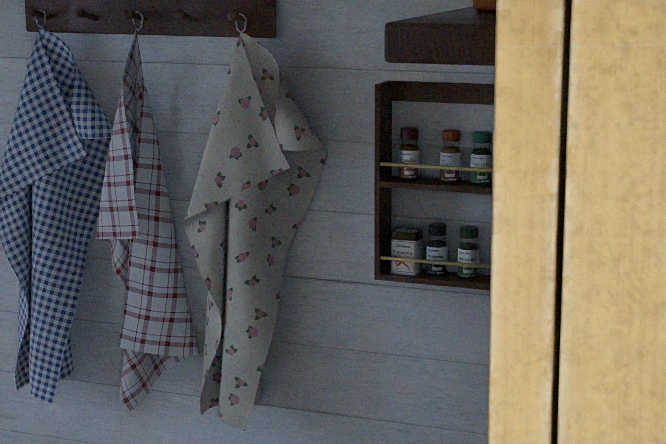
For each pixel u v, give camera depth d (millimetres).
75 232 2992
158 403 3067
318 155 2781
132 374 2961
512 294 360
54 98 2911
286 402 2944
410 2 2658
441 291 2758
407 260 2692
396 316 2806
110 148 2864
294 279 2876
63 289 2963
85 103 2885
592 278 349
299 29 2755
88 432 3155
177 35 2839
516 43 346
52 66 2913
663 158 336
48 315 2969
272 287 2808
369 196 2773
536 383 362
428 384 2811
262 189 2782
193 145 2900
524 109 348
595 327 351
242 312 2789
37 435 3211
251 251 2774
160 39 2877
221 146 2751
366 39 2707
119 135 2840
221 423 3016
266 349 2800
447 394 2799
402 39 982
